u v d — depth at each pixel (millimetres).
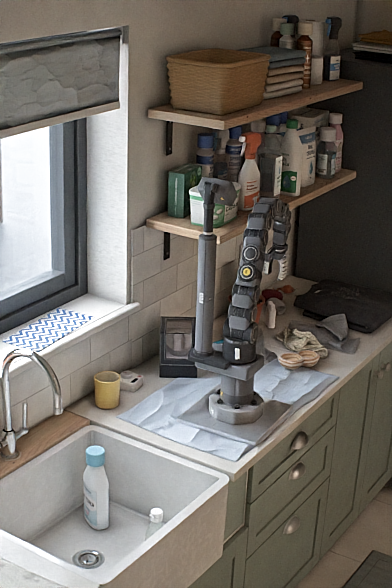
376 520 3937
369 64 3599
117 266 3079
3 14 2330
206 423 2849
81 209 3055
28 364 2702
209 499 2529
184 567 2508
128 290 3099
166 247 3204
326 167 3583
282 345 3412
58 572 2193
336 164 3672
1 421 2687
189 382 3124
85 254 3128
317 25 3517
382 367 3567
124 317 3061
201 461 2681
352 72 3650
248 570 2941
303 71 3354
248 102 2968
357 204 3815
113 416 2906
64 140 2921
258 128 3422
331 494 3434
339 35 4010
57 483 2759
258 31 3419
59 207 3006
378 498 4094
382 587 3504
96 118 2947
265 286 3916
